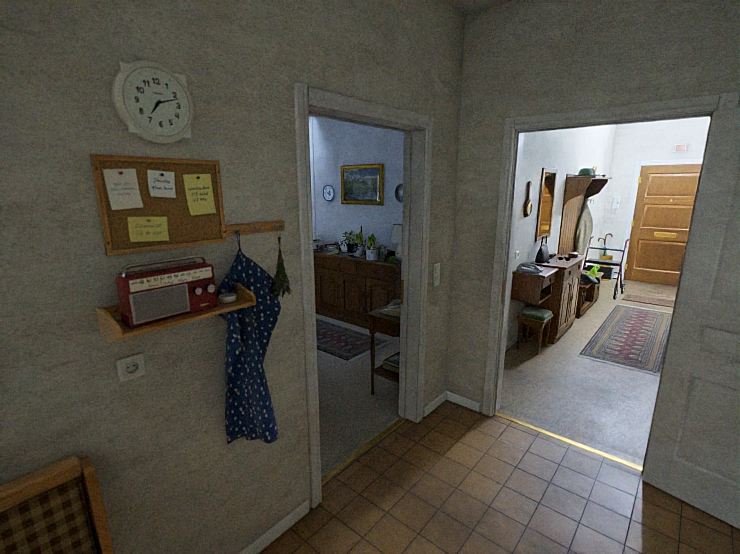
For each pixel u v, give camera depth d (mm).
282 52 1559
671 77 1947
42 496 1131
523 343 4320
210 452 1586
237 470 1704
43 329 1108
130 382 1309
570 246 5574
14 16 969
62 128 1072
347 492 2222
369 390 3333
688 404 2072
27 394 1103
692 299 1984
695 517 2048
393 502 2151
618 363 3812
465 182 2757
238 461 1700
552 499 2168
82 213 1136
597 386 3388
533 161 3938
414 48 2198
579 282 4712
